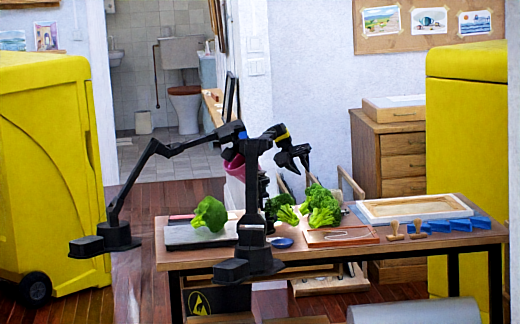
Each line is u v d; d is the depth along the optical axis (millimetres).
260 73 5761
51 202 5916
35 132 5778
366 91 6510
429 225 4075
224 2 6672
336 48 6441
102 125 8739
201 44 11234
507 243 4417
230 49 6475
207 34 11418
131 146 10534
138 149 10359
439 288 5433
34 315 5794
